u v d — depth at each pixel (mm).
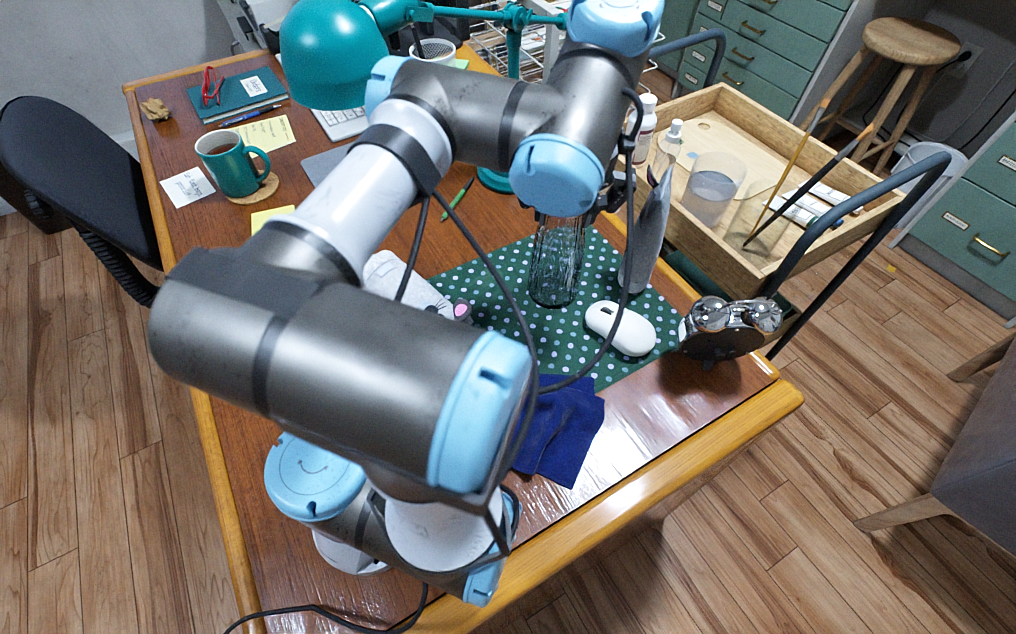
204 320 206
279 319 202
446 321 211
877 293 1687
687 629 1115
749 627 1116
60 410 1452
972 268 1593
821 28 1686
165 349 214
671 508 1032
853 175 825
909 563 1191
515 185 323
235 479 592
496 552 347
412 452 186
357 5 495
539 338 709
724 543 1221
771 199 724
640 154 879
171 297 212
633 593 1158
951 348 1553
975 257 1573
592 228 842
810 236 608
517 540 549
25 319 1653
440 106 315
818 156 864
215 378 210
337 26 468
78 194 851
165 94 1113
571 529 555
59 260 1813
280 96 1087
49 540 1239
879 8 1664
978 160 1463
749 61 1967
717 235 802
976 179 1486
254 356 200
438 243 826
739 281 710
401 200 296
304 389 195
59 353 1571
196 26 1853
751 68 1972
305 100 509
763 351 1553
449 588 375
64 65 1740
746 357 688
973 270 1593
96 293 1718
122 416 1439
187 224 858
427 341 195
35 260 1814
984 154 1445
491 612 512
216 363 206
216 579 1183
